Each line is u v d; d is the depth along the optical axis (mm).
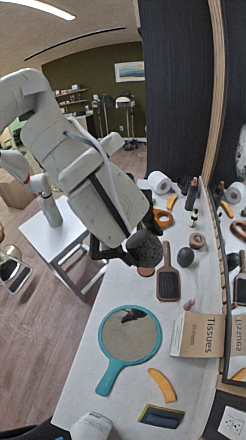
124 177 230
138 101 3313
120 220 225
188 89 568
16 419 343
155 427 163
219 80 422
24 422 344
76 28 1290
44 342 946
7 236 1843
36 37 1218
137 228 700
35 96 161
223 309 345
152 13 305
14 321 1053
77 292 1062
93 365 330
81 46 2199
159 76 560
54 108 166
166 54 467
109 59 2632
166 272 525
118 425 178
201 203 781
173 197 819
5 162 437
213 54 393
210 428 93
